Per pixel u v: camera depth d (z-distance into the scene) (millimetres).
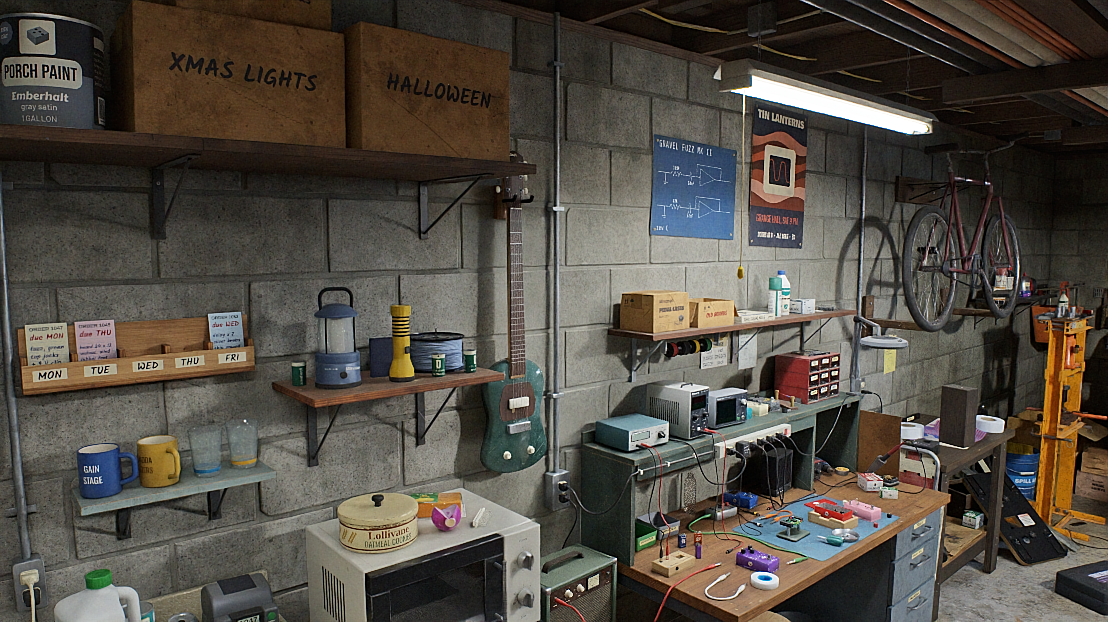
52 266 1480
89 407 1545
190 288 1663
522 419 2232
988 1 1365
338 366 1704
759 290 3130
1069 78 1800
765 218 3113
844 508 2682
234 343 1717
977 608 3525
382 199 1967
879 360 3919
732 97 2911
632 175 2574
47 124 1181
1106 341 5547
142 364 1561
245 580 1651
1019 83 1891
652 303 2424
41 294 1470
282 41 1420
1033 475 4914
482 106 1733
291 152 1413
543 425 2393
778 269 3213
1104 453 5113
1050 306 5665
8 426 1448
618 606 2700
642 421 2480
